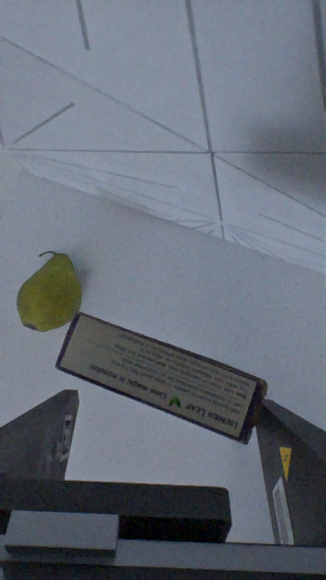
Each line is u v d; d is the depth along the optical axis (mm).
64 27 184
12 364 477
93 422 451
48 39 199
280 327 428
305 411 413
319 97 164
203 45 160
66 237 486
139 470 435
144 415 442
